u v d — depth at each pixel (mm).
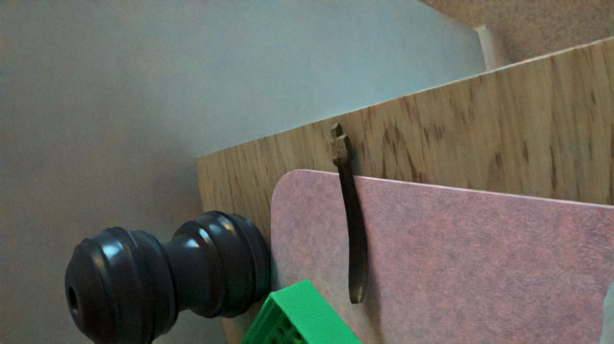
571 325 125
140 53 284
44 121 228
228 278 196
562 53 128
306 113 401
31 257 209
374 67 505
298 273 212
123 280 159
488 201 146
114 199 254
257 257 209
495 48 851
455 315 155
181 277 185
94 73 256
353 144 189
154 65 291
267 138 227
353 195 182
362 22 504
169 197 284
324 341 178
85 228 237
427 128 165
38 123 225
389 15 558
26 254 208
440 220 159
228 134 330
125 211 258
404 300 171
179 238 205
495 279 144
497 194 143
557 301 129
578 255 124
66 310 218
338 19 467
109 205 251
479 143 150
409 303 169
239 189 246
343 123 192
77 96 246
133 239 172
